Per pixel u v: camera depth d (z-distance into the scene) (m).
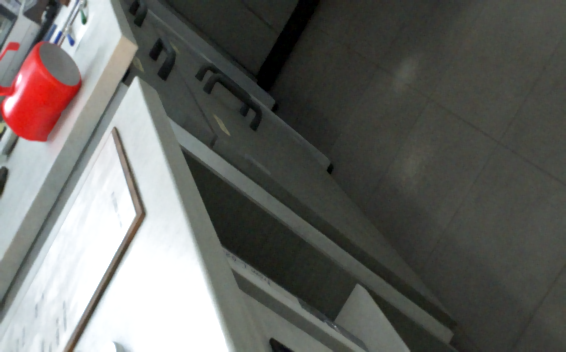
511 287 1.353
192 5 2.539
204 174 0.795
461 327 1.416
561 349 1.205
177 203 0.472
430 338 0.972
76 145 0.961
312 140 2.305
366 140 2.025
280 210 1.100
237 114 1.472
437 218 1.620
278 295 0.577
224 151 1.044
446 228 1.580
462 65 1.793
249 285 0.556
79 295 0.556
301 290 0.882
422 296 1.244
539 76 1.539
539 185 1.405
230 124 1.255
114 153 0.662
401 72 2.024
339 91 2.294
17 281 0.998
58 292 0.614
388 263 1.260
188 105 1.093
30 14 1.970
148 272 0.462
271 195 1.090
